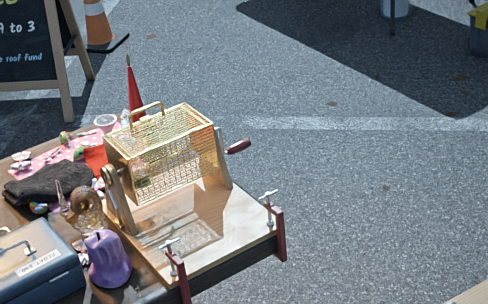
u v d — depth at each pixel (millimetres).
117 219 1757
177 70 4062
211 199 1801
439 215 2844
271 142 3379
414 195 2960
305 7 4592
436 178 3037
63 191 1876
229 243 1661
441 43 4016
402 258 2669
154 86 3935
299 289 2592
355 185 3052
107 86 3988
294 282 2623
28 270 1540
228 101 3726
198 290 1622
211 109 3677
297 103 3643
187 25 4545
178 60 4161
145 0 4948
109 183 1676
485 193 2926
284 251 1696
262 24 4448
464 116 3398
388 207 2914
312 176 3133
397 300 2504
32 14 3534
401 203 2926
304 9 4569
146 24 4619
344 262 2682
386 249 2716
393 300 2506
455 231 2760
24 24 3554
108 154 1731
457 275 2572
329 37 4212
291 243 2795
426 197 2942
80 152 2018
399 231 2791
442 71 3762
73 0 5078
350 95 3656
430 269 2609
